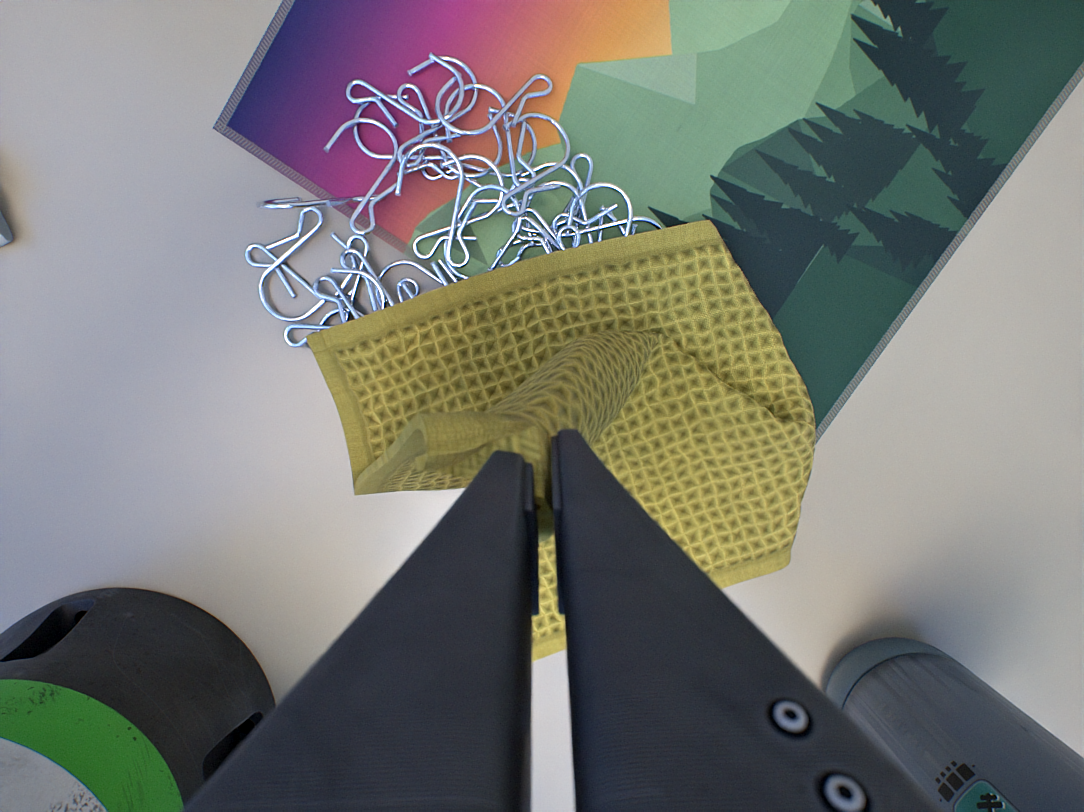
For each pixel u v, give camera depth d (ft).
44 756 0.724
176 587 1.027
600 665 0.190
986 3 0.921
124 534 1.014
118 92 0.927
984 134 0.944
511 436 0.315
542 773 1.079
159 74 0.925
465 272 0.960
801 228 0.958
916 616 1.051
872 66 0.930
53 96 0.927
